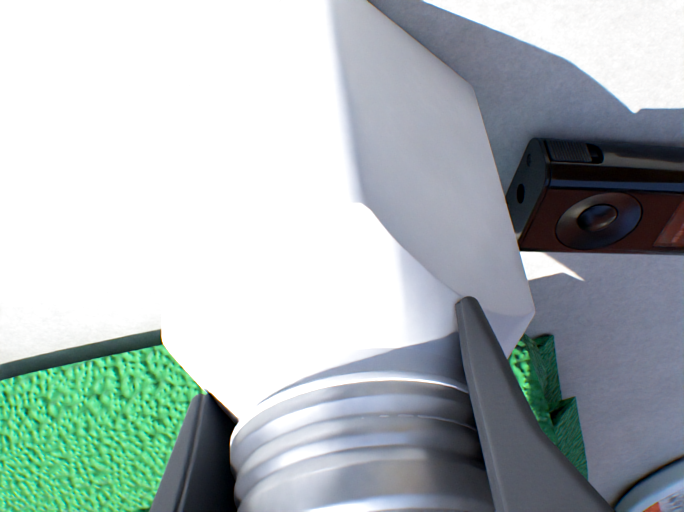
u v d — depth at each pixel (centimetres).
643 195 19.0
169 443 22.8
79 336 23.9
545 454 9.7
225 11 16.0
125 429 22.7
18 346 24.1
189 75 17.1
